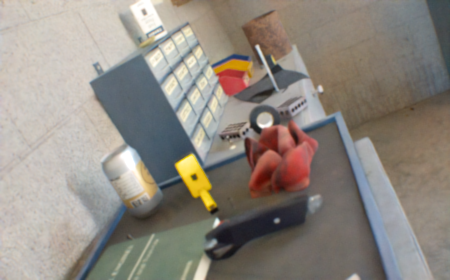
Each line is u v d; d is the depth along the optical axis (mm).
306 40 2530
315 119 1003
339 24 2457
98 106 882
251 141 565
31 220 585
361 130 2647
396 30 2421
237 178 637
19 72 677
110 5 1124
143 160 941
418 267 363
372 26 2433
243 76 1374
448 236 1503
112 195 808
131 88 866
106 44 1019
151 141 917
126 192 646
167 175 951
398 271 313
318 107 1392
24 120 649
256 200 547
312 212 451
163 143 915
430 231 1578
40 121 687
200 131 982
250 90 1309
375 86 2595
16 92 653
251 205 542
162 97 866
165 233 549
